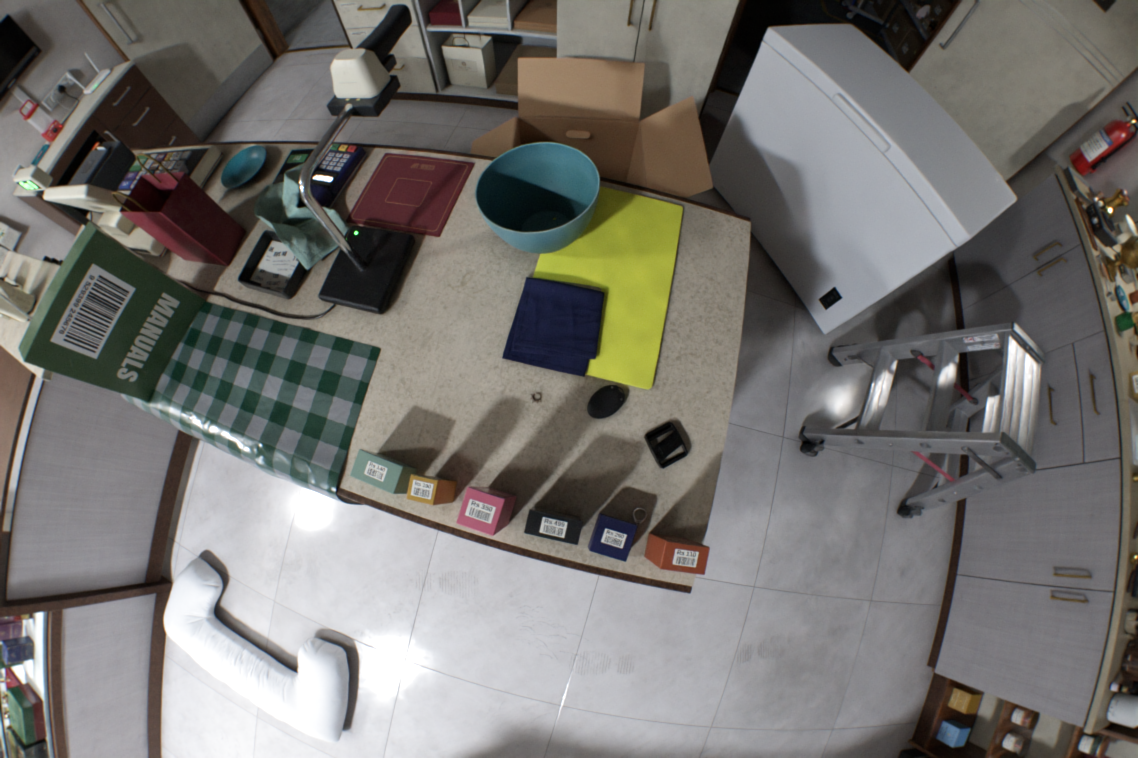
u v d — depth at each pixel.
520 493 0.572
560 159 0.604
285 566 1.358
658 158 1.235
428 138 1.876
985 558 1.136
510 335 0.618
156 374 0.589
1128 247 0.679
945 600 1.313
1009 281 1.268
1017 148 1.336
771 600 1.362
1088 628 0.577
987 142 1.428
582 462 0.584
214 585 1.247
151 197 0.537
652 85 1.542
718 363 0.624
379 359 0.618
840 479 1.479
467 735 1.218
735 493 1.466
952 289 1.730
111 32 0.970
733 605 1.360
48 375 0.430
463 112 1.927
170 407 0.582
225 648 1.143
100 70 1.091
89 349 0.431
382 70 0.442
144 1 1.032
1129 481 0.584
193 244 0.579
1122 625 0.466
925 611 1.322
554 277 0.651
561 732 1.231
